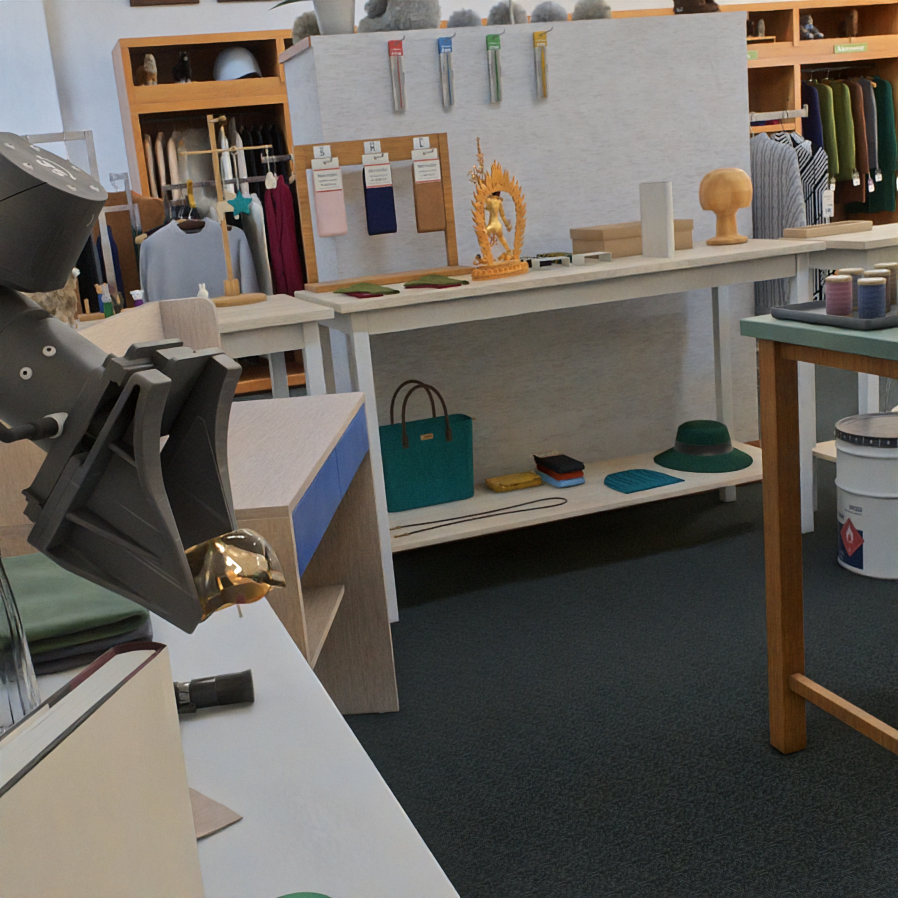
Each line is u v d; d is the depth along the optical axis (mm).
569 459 3745
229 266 3387
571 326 3960
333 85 3549
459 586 3550
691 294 4088
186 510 613
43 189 544
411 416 3832
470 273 3563
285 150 7123
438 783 2414
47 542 544
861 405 3573
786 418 2239
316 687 976
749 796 2253
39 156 572
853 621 3015
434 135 3571
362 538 2655
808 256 3707
